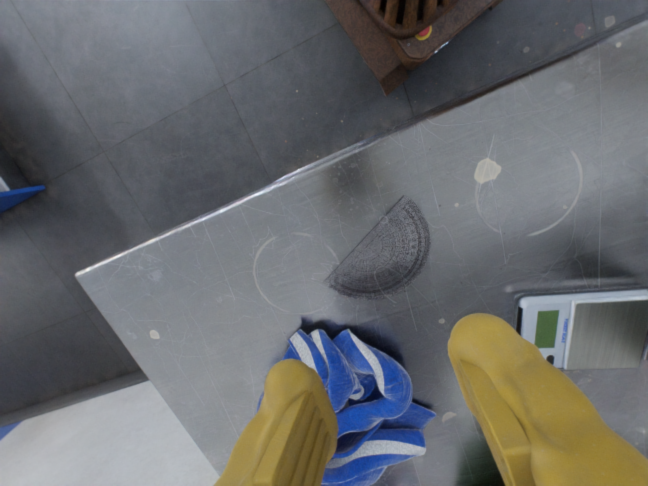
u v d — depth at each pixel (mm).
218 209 234
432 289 234
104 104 1107
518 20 906
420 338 250
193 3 975
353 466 240
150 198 1210
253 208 227
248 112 1067
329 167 212
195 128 1103
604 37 176
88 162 1187
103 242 1298
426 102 1001
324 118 1049
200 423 308
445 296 235
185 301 261
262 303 254
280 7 955
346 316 250
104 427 1192
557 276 221
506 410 60
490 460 286
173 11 988
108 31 1026
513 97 187
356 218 222
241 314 259
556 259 217
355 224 223
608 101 183
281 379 92
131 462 944
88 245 1311
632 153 190
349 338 243
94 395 1475
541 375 66
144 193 1206
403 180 210
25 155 1203
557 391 61
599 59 176
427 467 297
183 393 296
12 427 1555
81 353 1521
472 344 76
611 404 252
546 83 183
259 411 94
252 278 247
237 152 1117
